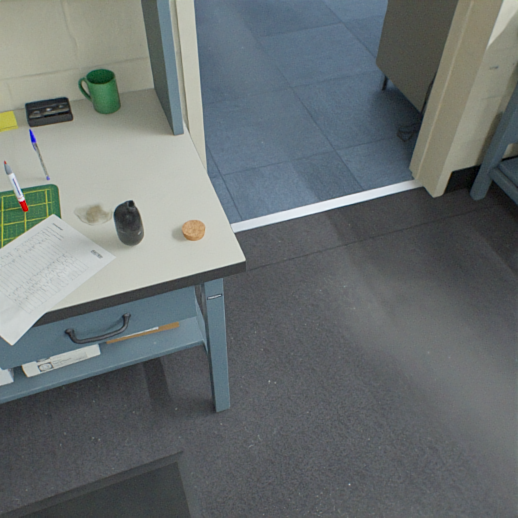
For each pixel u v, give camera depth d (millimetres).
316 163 2700
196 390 1882
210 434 1779
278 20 3676
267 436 1776
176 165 1430
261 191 2561
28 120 1509
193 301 1306
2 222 1282
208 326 1434
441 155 2400
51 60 1520
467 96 2152
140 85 1657
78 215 1303
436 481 1691
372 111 2994
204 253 1226
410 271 2243
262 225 2410
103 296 1144
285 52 3405
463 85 2160
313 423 1807
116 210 1165
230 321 2072
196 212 1314
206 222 1292
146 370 1932
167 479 1677
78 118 1560
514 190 2273
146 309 1268
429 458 1736
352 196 2536
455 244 2344
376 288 2183
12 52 1473
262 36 3534
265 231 2389
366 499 1653
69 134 1511
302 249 2320
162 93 1517
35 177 1391
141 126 1540
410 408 1846
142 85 1659
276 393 1876
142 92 1652
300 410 1836
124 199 1342
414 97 2778
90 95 1546
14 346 1207
